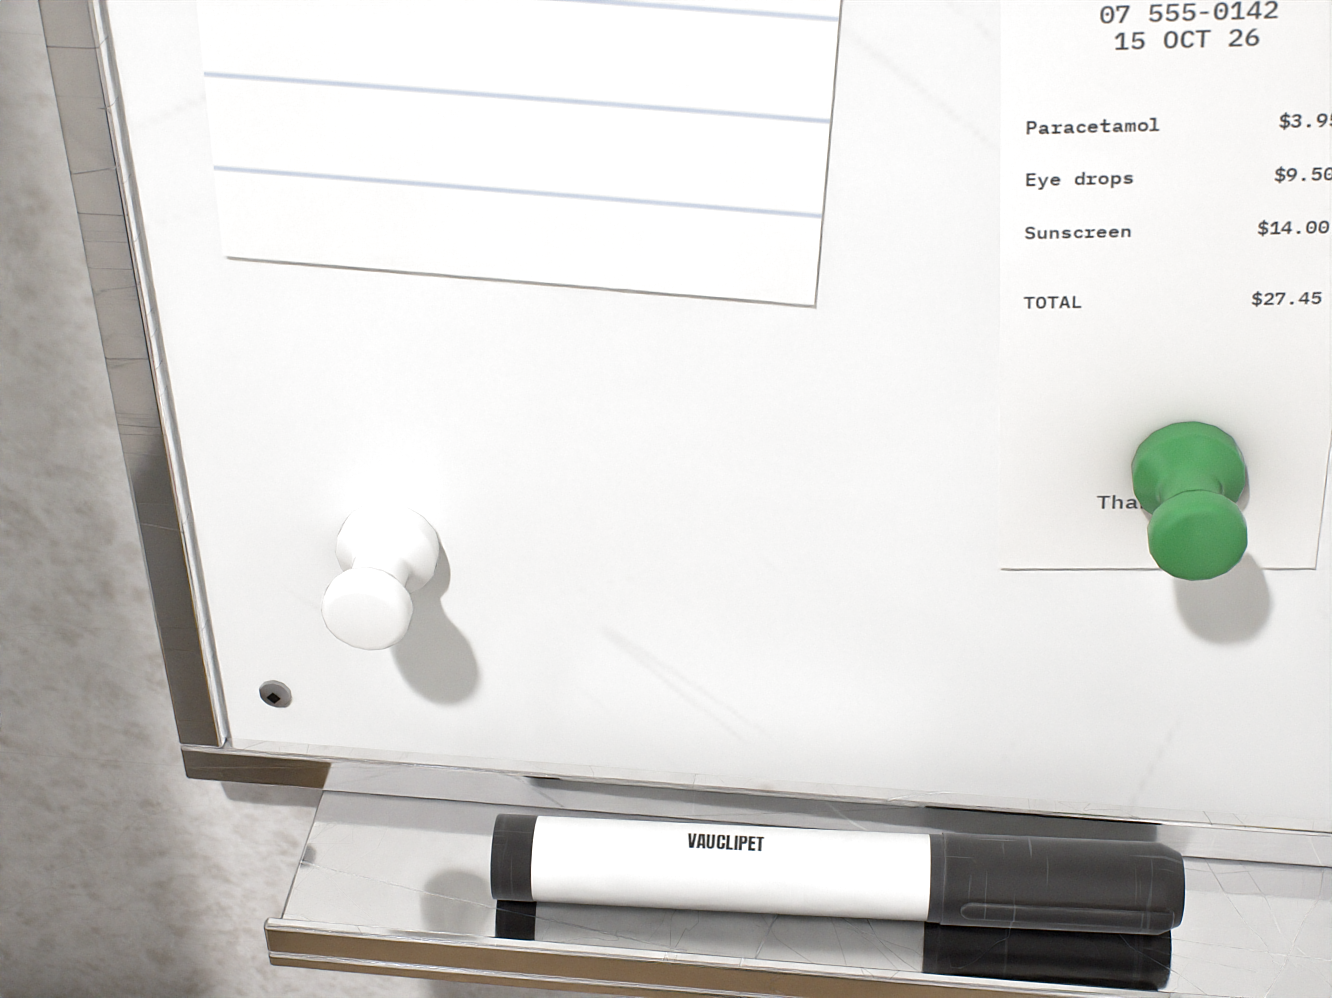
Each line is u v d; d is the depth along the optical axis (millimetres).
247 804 470
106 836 482
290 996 509
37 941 508
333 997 507
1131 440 373
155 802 473
